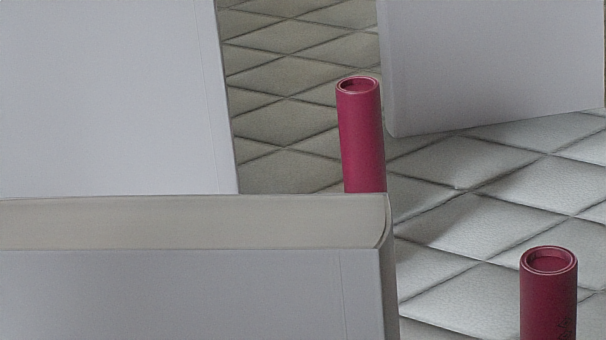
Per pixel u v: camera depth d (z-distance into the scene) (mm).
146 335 279
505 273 596
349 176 584
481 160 700
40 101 519
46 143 527
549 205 648
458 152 711
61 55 512
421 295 587
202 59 526
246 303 271
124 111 528
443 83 723
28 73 512
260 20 928
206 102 534
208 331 276
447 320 566
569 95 738
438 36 709
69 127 526
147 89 526
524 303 428
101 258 271
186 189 550
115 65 519
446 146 719
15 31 504
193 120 537
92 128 529
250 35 903
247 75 838
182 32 519
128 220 281
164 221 279
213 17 519
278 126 764
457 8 703
